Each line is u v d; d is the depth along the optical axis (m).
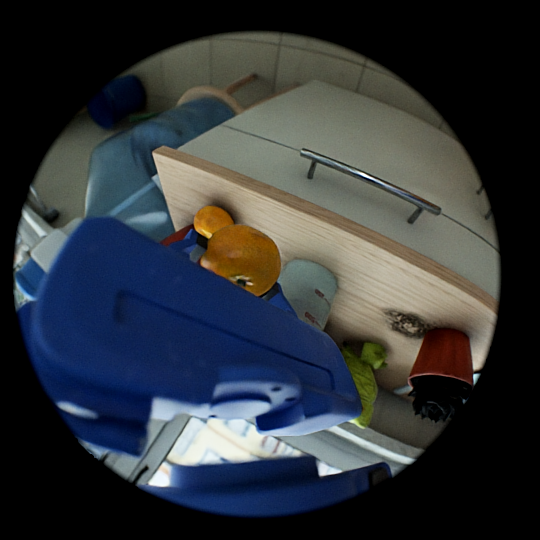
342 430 0.386
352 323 0.367
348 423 0.390
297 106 0.477
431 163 0.398
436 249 0.254
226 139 0.350
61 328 0.055
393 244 0.235
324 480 0.054
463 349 0.228
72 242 0.073
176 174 0.309
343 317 0.367
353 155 0.363
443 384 0.212
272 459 0.063
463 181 0.382
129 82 0.986
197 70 0.879
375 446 0.371
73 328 0.057
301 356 0.135
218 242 0.153
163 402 0.069
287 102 0.487
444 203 0.317
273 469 0.061
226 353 0.098
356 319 0.352
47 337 0.051
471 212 0.319
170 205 0.380
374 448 0.402
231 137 0.356
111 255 0.083
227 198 0.295
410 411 0.491
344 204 0.281
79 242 0.075
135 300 0.082
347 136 0.407
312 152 0.276
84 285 0.067
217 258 0.151
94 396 0.061
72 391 0.057
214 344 0.096
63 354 0.052
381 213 0.279
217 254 0.151
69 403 0.054
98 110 1.082
